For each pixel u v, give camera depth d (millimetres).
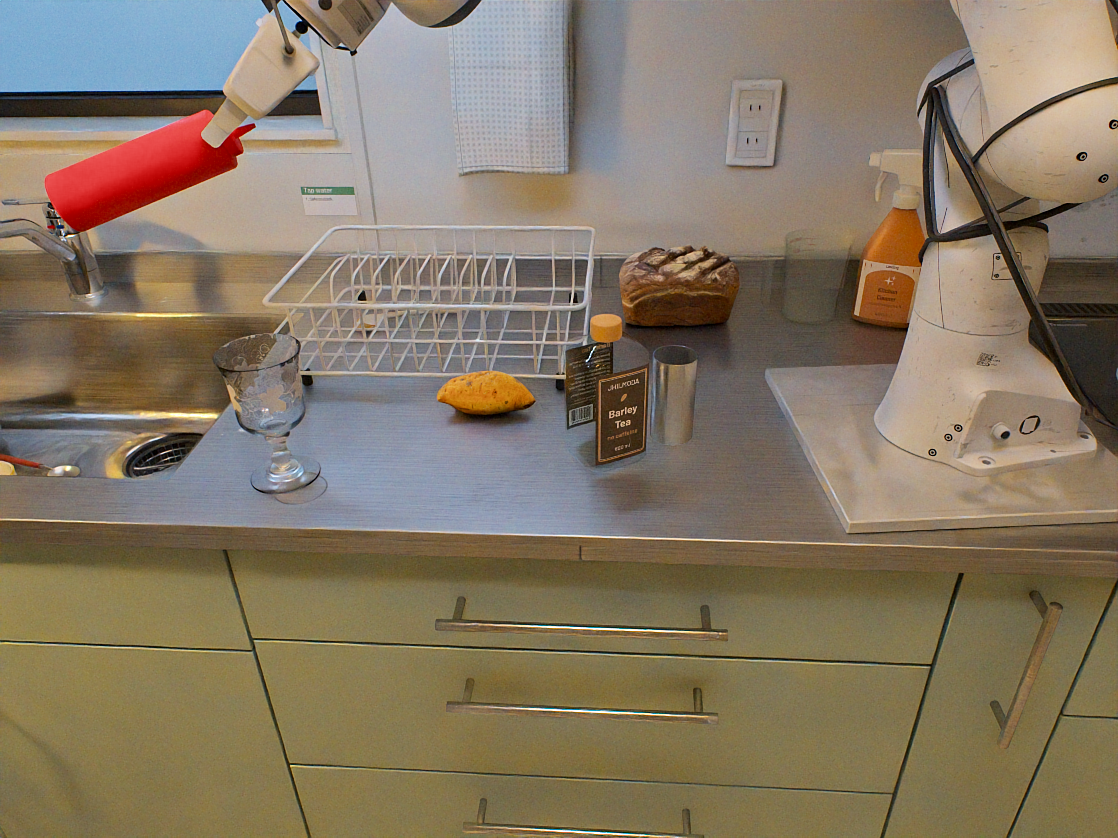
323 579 887
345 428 990
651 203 1288
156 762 1074
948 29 1136
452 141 1260
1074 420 879
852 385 1024
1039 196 707
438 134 1256
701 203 1282
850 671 904
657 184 1272
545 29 1111
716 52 1171
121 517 850
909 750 966
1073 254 1283
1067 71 658
